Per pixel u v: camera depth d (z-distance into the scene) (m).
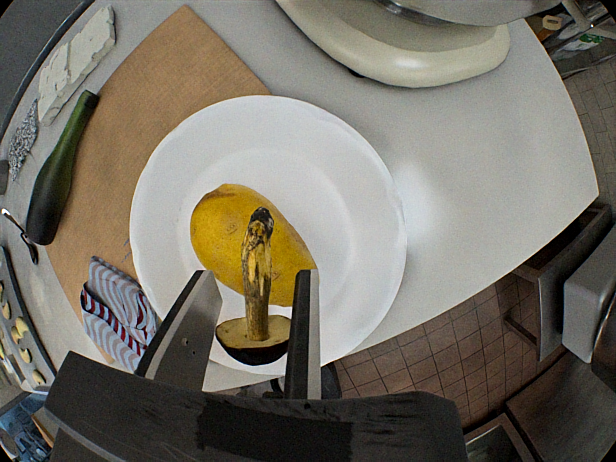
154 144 0.224
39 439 1.668
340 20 0.163
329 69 0.203
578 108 0.584
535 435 0.677
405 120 0.203
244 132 0.190
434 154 0.205
